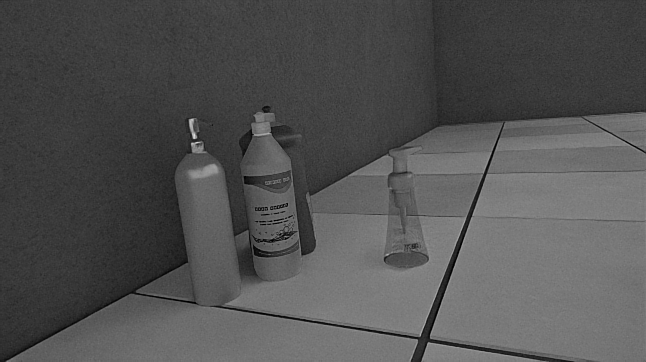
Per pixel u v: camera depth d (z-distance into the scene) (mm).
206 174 591
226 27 948
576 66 2917
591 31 2839
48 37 589
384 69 2059
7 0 542
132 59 717
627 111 2846
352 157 1653
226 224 619
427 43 3037
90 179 644
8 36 543
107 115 672
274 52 1134
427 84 3020
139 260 725
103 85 666
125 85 703
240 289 651
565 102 2991
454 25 3199
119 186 691
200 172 588
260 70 1071
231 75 963
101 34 664
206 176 591
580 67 2908
